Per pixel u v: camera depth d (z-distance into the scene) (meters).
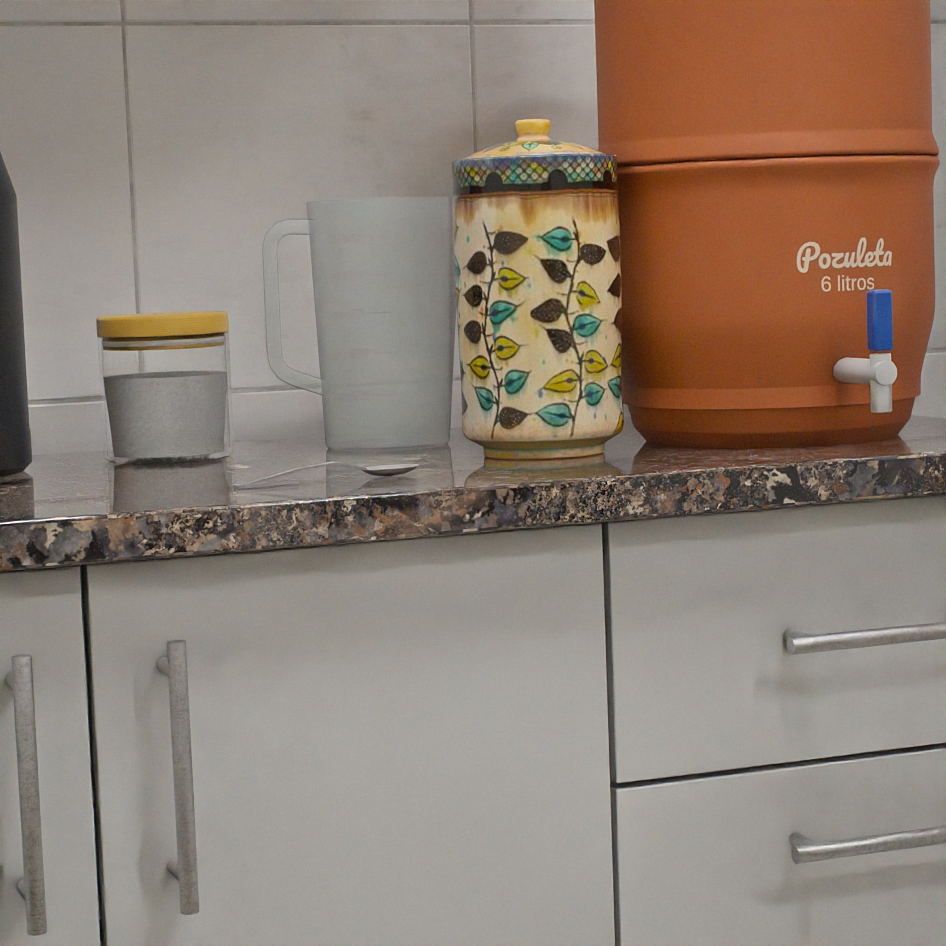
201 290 1.918
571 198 1.626
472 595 1.520
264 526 1.442
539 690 1.543
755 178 1.629
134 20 1.881
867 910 1.644
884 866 1.646
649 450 1.697
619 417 1.674
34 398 1.877
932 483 1.605
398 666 1.507
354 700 1.498
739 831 1.603
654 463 1.596
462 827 1.531
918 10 1.674
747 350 1.649
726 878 1.603
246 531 1.438
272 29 1.920
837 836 1.631
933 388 2.166
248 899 1.484
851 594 1.619
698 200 1.646
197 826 1.468
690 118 1.642
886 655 1.633
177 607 1.452
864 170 1.638
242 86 1.916
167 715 1.456
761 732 1.603
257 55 1.918
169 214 1.903
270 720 1.479
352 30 1.944
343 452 1.777
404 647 1.507
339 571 1.487
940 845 1.661
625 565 1.557
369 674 1.500
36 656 1.424
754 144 1.625
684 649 1.577
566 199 1.625
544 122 1.665
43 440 1.882
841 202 1.636
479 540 1.519
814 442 1.676
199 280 1.916
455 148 1.984
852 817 1.634
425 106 1.972
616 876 1.578
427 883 1.526
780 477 1.564
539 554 1.535
